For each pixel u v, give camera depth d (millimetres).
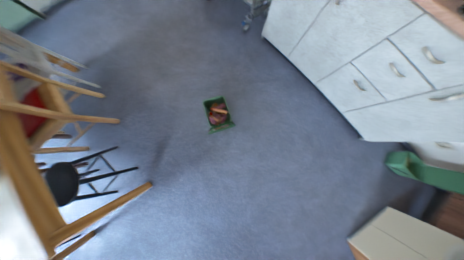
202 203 1043
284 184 1074
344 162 1107
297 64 1148
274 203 1047
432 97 516
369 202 1043
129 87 1213
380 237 816
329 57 863
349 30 652
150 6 1392
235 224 1016
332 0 616
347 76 846
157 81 1225
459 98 446
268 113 1179
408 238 712
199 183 1070
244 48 1295
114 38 1314
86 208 1015
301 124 1164
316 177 1084
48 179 641
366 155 1118
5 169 379
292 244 988
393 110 720
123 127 1145
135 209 1025
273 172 1090
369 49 634
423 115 590
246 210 1036
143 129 1144
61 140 1116
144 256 959
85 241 881
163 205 1036
